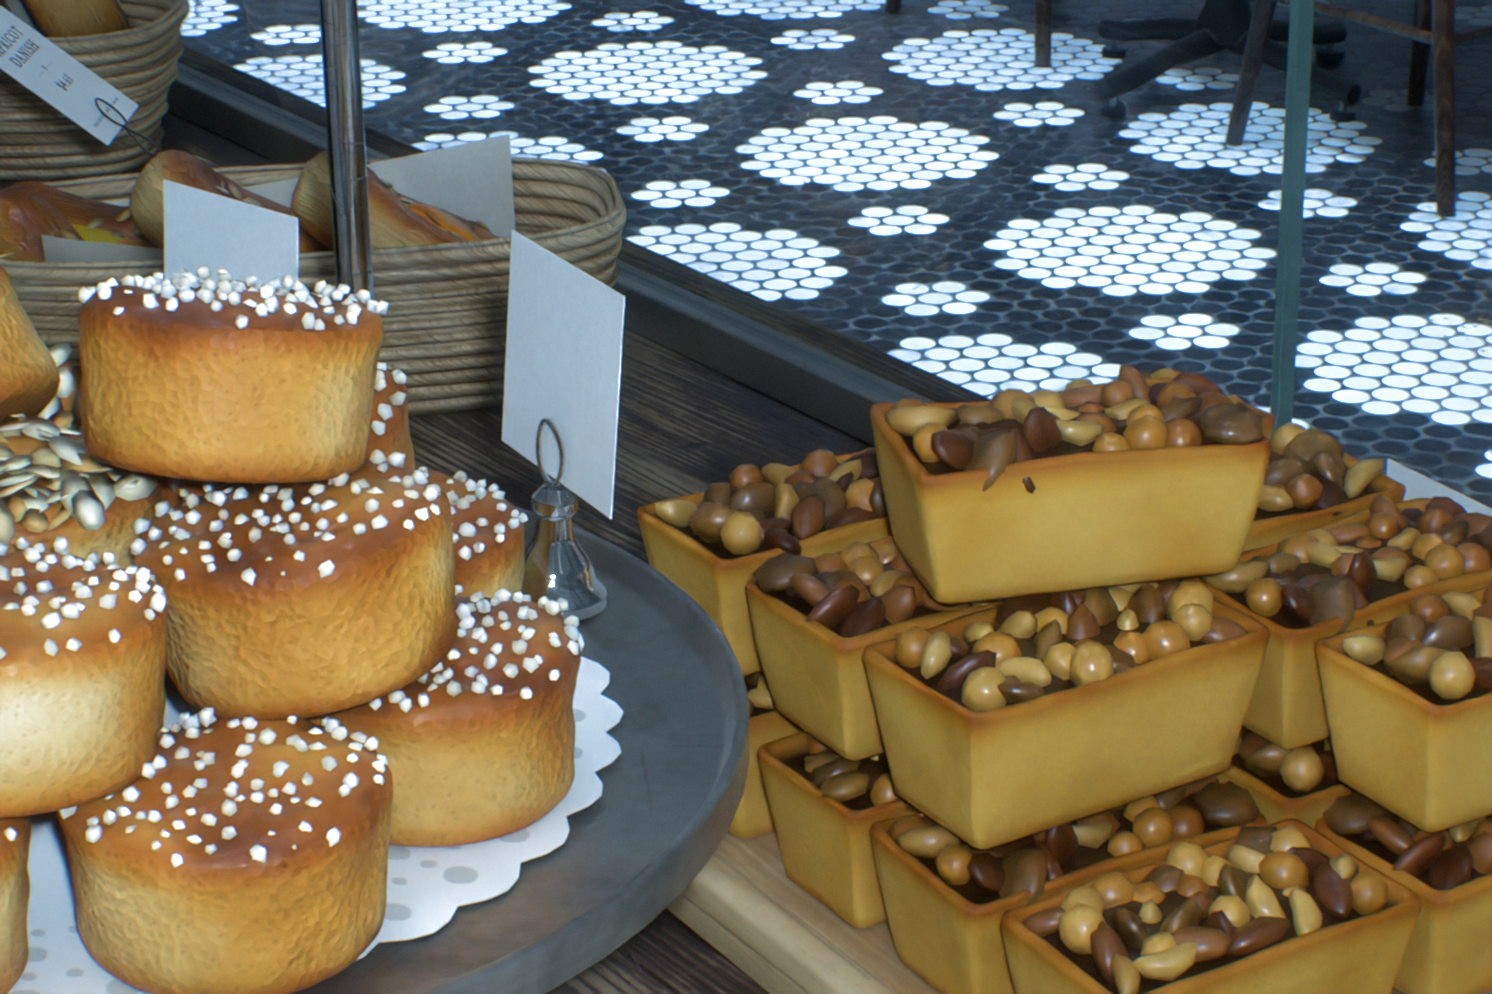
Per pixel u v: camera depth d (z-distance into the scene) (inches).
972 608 37.56
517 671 28.52
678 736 30.84
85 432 28.52
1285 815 37.65
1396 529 39.17
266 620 27.17
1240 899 34.85
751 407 56.62
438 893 28.03
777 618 37.79
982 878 35.66
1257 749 38.16
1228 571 37.81
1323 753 38.32
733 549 39.12
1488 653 35.88
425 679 28.30
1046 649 35.95
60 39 67.77
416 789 28.36
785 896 39.20
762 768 38.91
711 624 32.41
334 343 27.82
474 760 28.31
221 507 28.34
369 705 28.25
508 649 29.00
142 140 70.14
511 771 28.52
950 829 35.99
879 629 36.96
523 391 33.61
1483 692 35.42
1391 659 35.79
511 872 28.34
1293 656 36.97
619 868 28.48
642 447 54.95
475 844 28.81
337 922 26.39
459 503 32.01
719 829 29.07
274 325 27.44
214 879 25.69
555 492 33.08
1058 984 34.31
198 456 27.48
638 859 28.60
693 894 39.60
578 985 38.89
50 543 28.11
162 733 27.63
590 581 33.39
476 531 31.42
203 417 27.42
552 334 32.87
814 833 38.31
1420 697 35.13
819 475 40.83
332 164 39.55
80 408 31.19
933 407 36.69
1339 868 35.38
